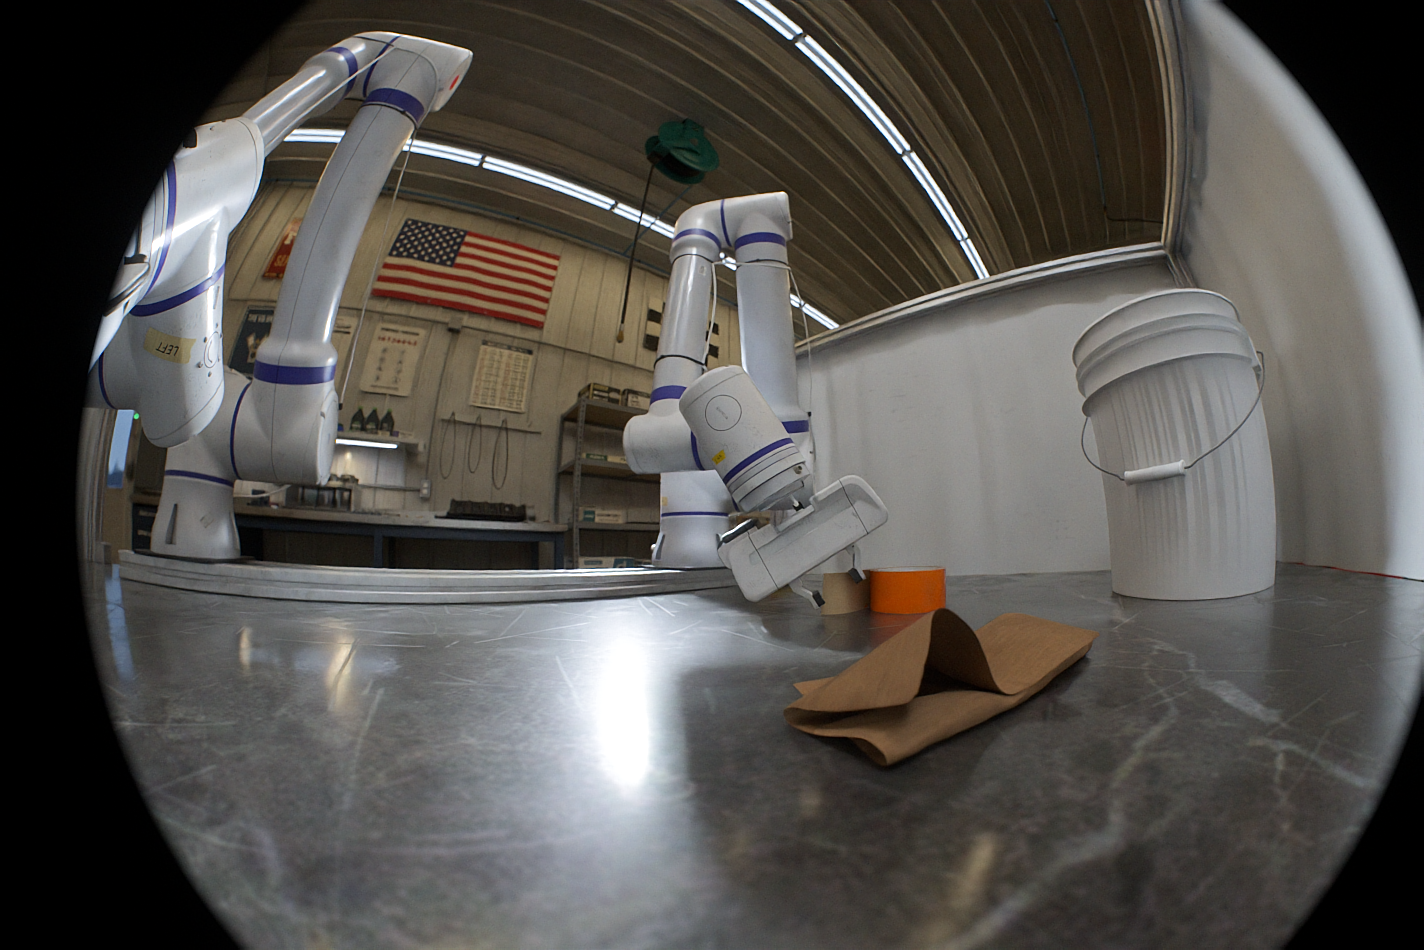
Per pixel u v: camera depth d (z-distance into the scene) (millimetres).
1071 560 692
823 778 120
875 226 2940
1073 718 125
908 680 127
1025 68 975
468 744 116
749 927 52
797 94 1598
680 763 132
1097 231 2252
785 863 76
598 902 55
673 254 715
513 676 210
